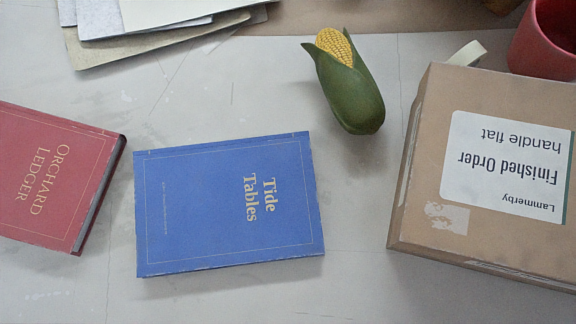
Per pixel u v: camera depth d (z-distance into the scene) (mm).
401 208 475
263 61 614
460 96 486
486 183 463
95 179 554
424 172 467
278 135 565
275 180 551
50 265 557
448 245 449
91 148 564
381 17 623
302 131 566
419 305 532
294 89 603
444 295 534
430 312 530
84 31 609
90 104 606
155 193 552
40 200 550
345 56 548
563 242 447
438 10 622
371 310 532
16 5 644
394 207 545
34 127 573
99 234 564
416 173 467
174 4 612
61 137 569
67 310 544
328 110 594
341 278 542
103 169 557
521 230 451
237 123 594
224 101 602
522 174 464
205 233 538
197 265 529
